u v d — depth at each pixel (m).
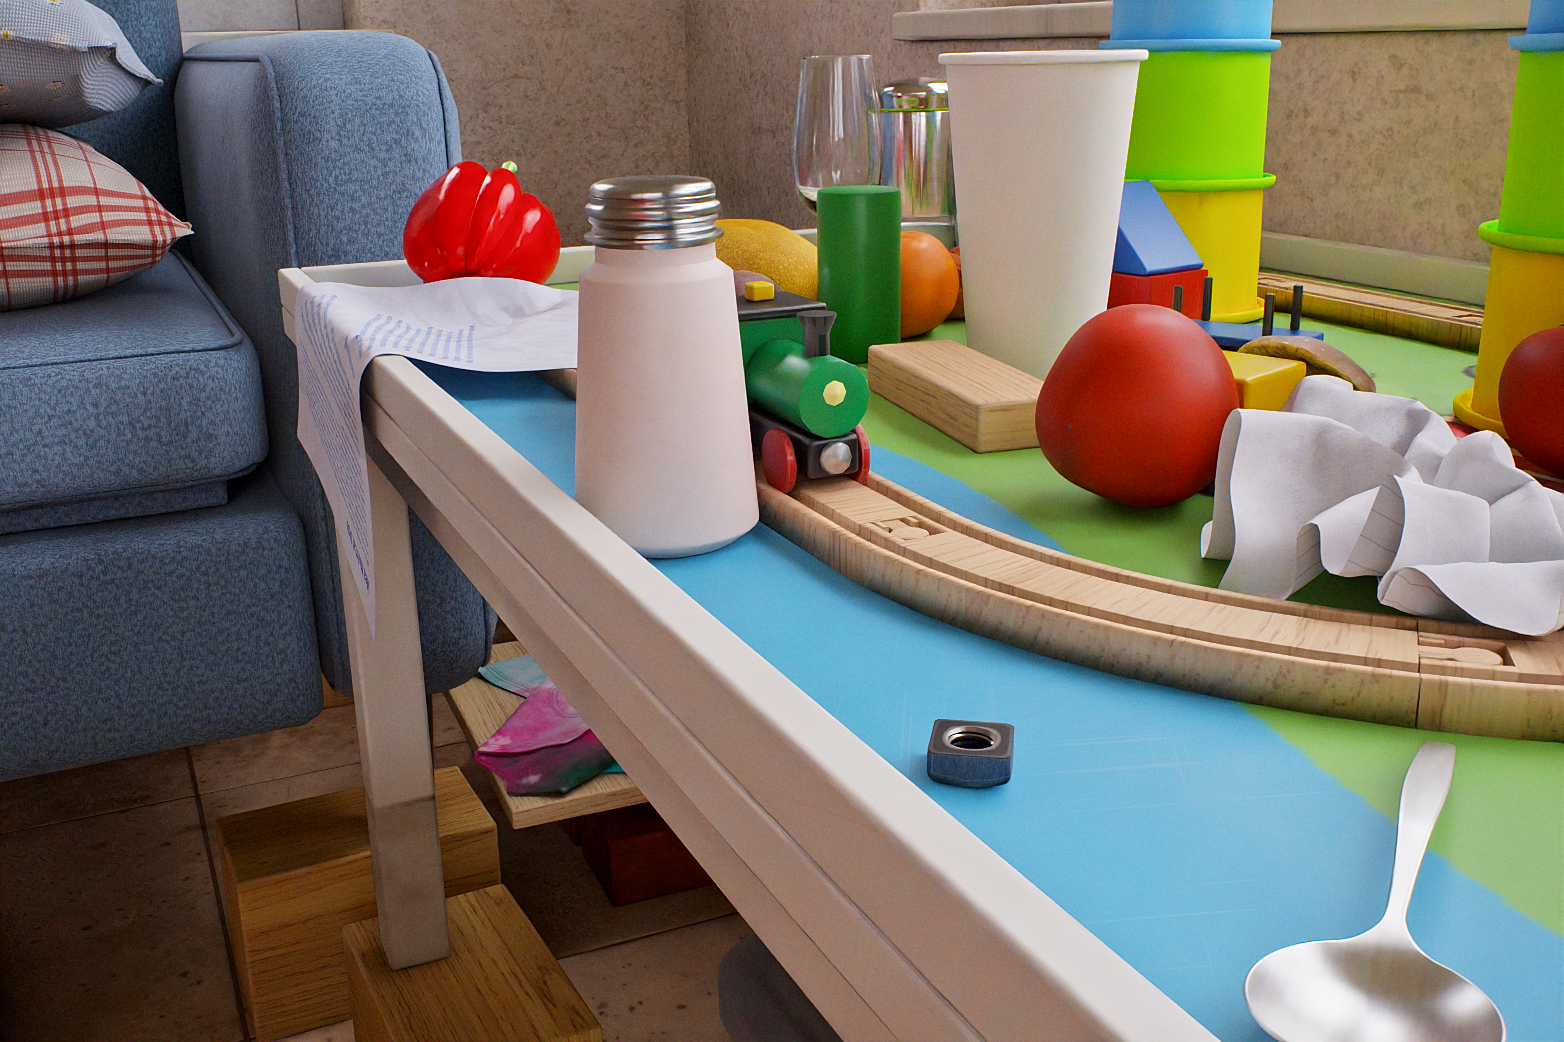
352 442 0.713
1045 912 0.231
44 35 0.924
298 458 1.069
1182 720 0.344
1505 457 0.434
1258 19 0.770
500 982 1.014
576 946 1.304
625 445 0.446
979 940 0.232
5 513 1.005
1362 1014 0.238
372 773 0.985
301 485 1.075
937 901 0.243
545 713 1.382
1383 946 0.246
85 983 1.267
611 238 0.438
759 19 1.740
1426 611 0.375
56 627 1.011
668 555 0.457
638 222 0.433
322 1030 1.199
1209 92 0.769
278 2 1.851
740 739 0.314
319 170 0.996
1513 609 0.360
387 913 1.015
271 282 1.038
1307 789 0.312
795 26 1.660
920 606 0.412
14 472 0.973
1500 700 0.330
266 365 1.106
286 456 1.088
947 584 0.401
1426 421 0.452
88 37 0.934
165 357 0.997
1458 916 0.266
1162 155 0.782
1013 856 0.289
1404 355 0.721
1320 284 0.858
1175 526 0.479
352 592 0.948
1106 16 1.154
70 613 1.012
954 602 0.401
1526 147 0.550
